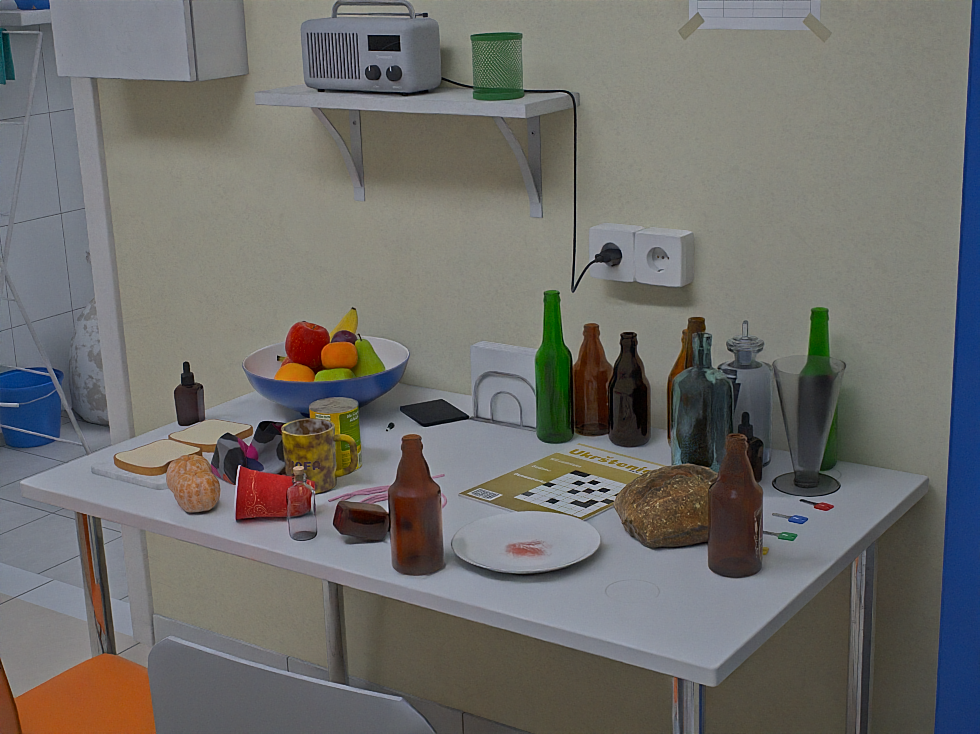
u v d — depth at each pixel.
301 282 2.901
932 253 2.181
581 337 2.565
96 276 3.221
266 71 2.817
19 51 4.806
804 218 2.280
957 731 1.780
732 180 2.332
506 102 2.350
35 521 4.186
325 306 2.881
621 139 2.425
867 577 2.261
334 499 2.241
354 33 2.500
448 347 2.735
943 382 2.220
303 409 2.563
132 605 3.436
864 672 2.305
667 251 2.380
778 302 2.339
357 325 2.761
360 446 2.374
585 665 2.740
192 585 3.314
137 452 2.412
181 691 1.648
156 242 3.104
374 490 2.277
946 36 2.092
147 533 3.357
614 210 2.465
